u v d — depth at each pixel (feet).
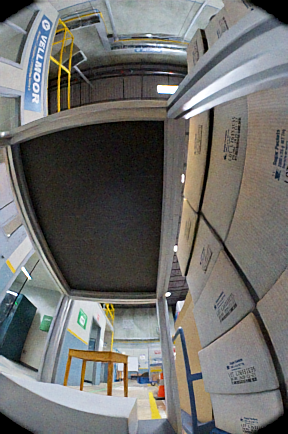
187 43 8.923
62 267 2.001
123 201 1.501
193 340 2.570
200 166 1.564
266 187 0.645
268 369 0.273
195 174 1.745
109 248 1.808
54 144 1.163
